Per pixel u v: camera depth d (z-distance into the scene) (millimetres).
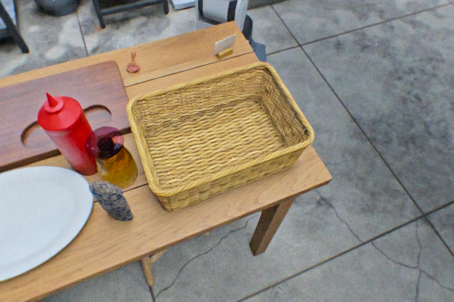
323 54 2071
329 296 1345
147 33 2109
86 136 652
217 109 835
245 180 723
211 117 837
